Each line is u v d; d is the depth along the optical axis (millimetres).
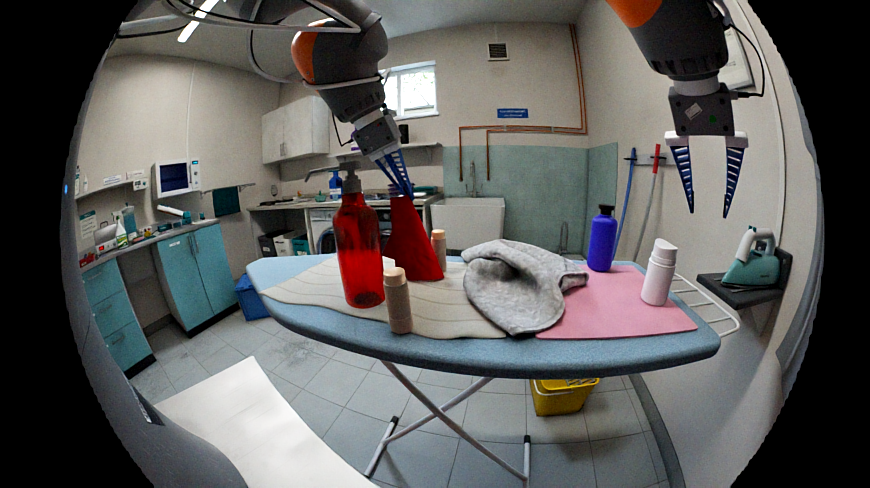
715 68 73
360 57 286
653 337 236
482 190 2236
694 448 280
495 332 308
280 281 471
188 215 1370
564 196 2056
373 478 601
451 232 1788
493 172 2168
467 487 574
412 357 278
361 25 240
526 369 244
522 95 1918
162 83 893
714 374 369
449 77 2026
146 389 487
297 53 269
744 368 234
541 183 2083
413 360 277
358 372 1220
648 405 693
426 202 1803
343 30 223
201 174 1644
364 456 700
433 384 1153
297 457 136
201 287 1310
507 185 2167
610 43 1068
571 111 1840
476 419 912
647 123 912
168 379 690
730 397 243
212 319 1415
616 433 658
